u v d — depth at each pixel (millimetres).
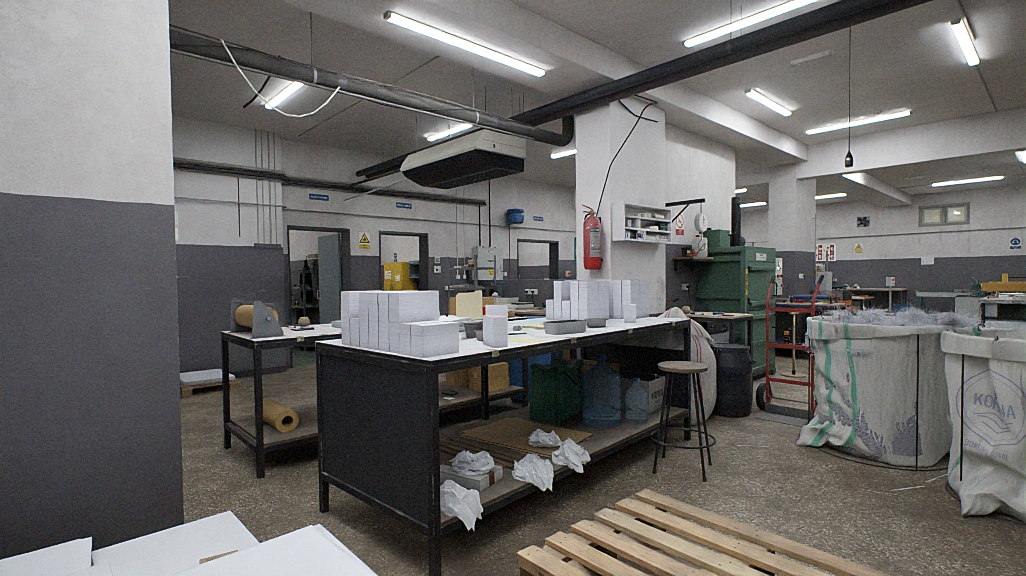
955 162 9370
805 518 2696
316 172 7638
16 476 2117
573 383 3779
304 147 7513
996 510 2746
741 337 5972
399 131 6988
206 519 2057
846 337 3522
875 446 3460
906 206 13350
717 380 4663
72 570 1598
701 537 1426
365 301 2503
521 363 5230
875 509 2789
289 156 7370
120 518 2353
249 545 1852
